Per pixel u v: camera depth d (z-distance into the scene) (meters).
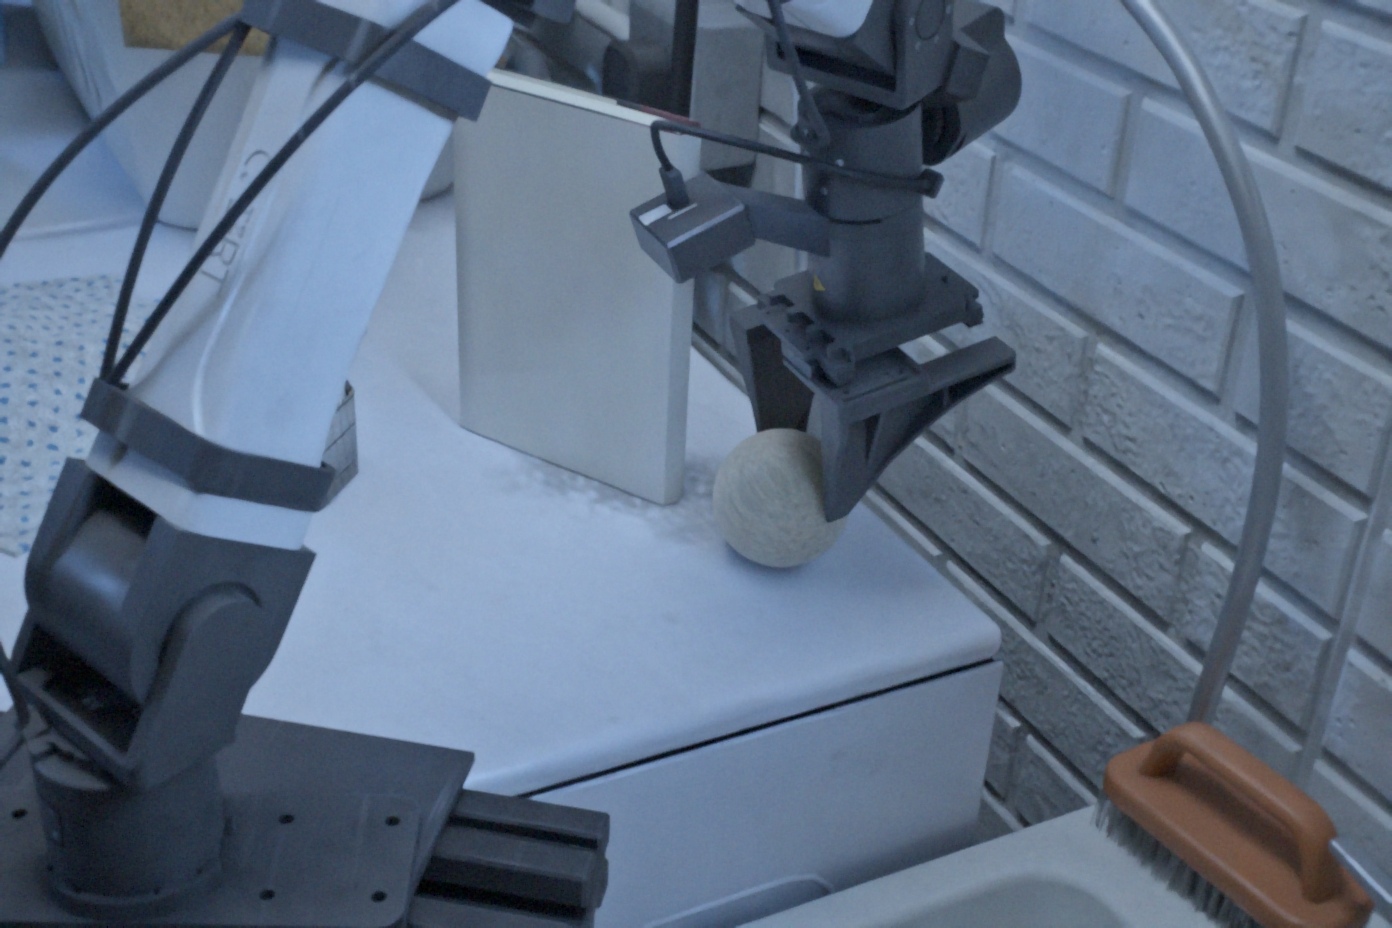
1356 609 0.918
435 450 1.020
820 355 0.841
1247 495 0.969
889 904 0.899
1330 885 0.855
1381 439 0.876
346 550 0.926
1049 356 1.107
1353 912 0.851
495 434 1.028
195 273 0.564
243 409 0.569
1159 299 1.003
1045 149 1.070
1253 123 0.911
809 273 0.860
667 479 0.967
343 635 0.860
